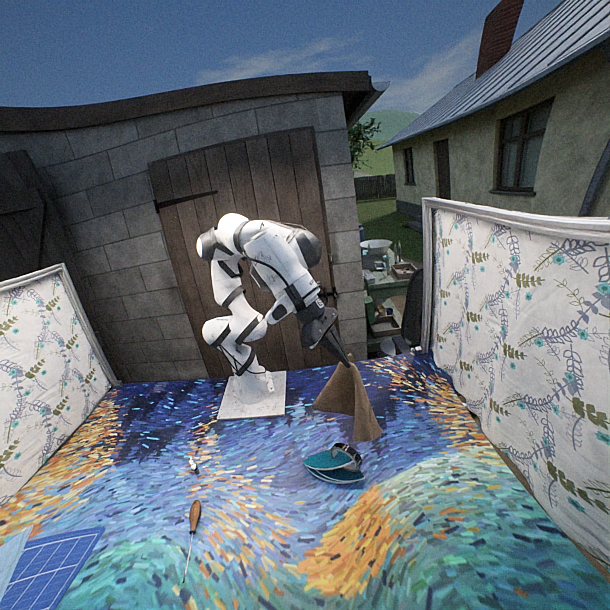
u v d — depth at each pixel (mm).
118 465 898
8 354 891
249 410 1103
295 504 715
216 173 1533
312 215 1613
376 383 1154
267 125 1443
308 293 552
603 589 519
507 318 671
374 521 635
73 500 799
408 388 1085
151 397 1265
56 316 1102
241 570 581
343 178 1545
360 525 633
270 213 1617
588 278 446
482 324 800
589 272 443
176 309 1908
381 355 2292
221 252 948
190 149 1500
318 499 720
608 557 526
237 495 761
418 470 744
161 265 1786
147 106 1382
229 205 1605
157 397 1262
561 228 439
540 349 566
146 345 2043
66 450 990
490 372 781
